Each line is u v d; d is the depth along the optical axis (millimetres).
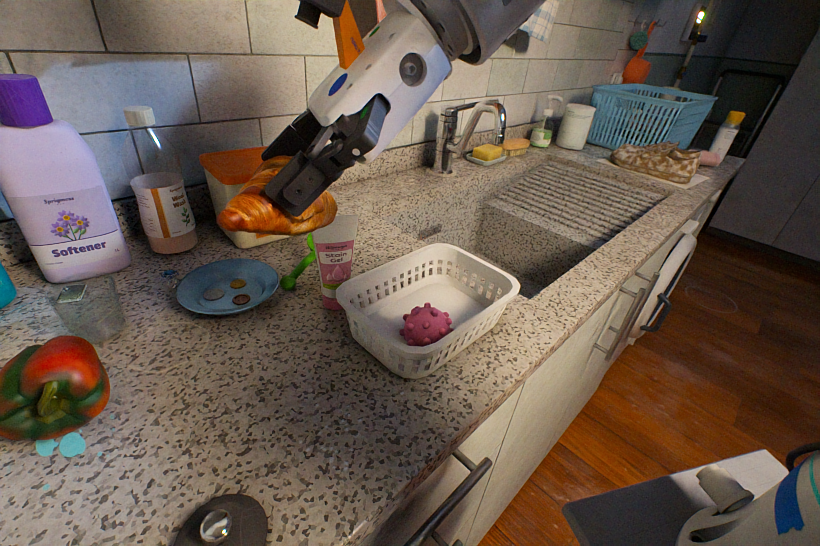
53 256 488
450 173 1011
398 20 274
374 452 353
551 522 1167
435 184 944
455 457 447
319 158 267
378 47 270
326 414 381
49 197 457
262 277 538
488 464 437
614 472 1319
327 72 749
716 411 1581
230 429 359
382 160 937
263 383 406
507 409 565
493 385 431
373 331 404
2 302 458
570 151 1324
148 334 450
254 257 605
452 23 278
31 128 426
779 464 353
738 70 2998
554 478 1283
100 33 504
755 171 2723
